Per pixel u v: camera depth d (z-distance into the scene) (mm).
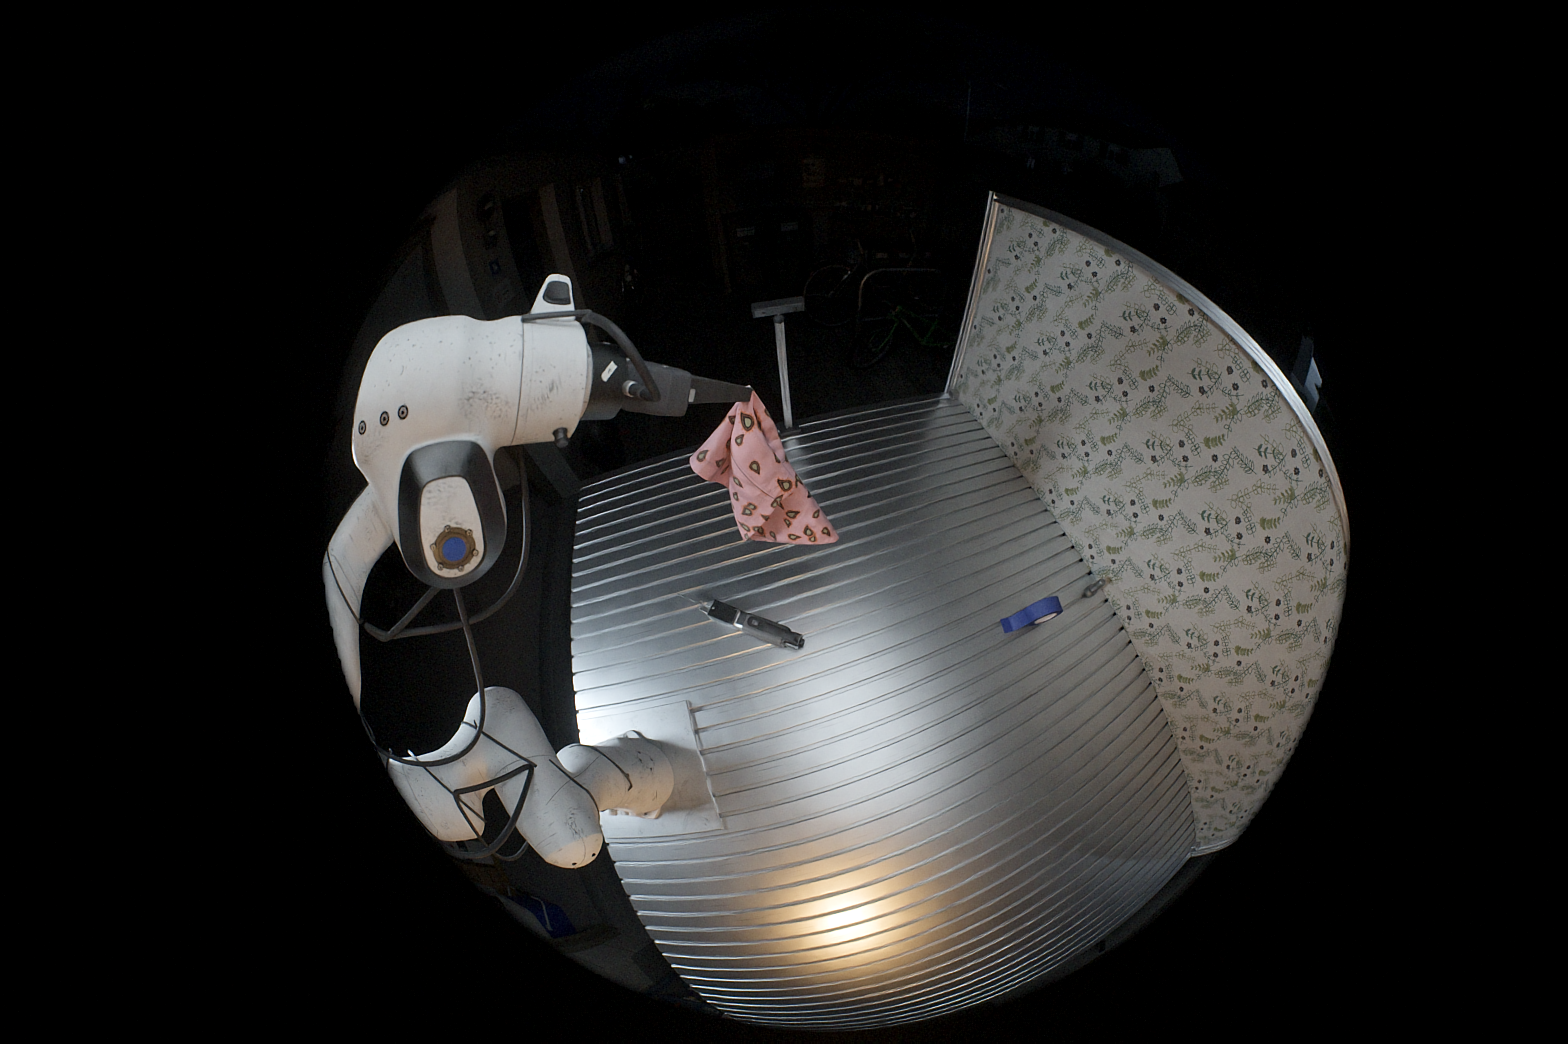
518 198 1028
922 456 1011
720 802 510
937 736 593
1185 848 273
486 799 846
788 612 741
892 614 742
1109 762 524
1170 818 371
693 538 841
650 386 195
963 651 692
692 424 2446
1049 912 313
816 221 4183
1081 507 788
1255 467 310
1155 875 261
